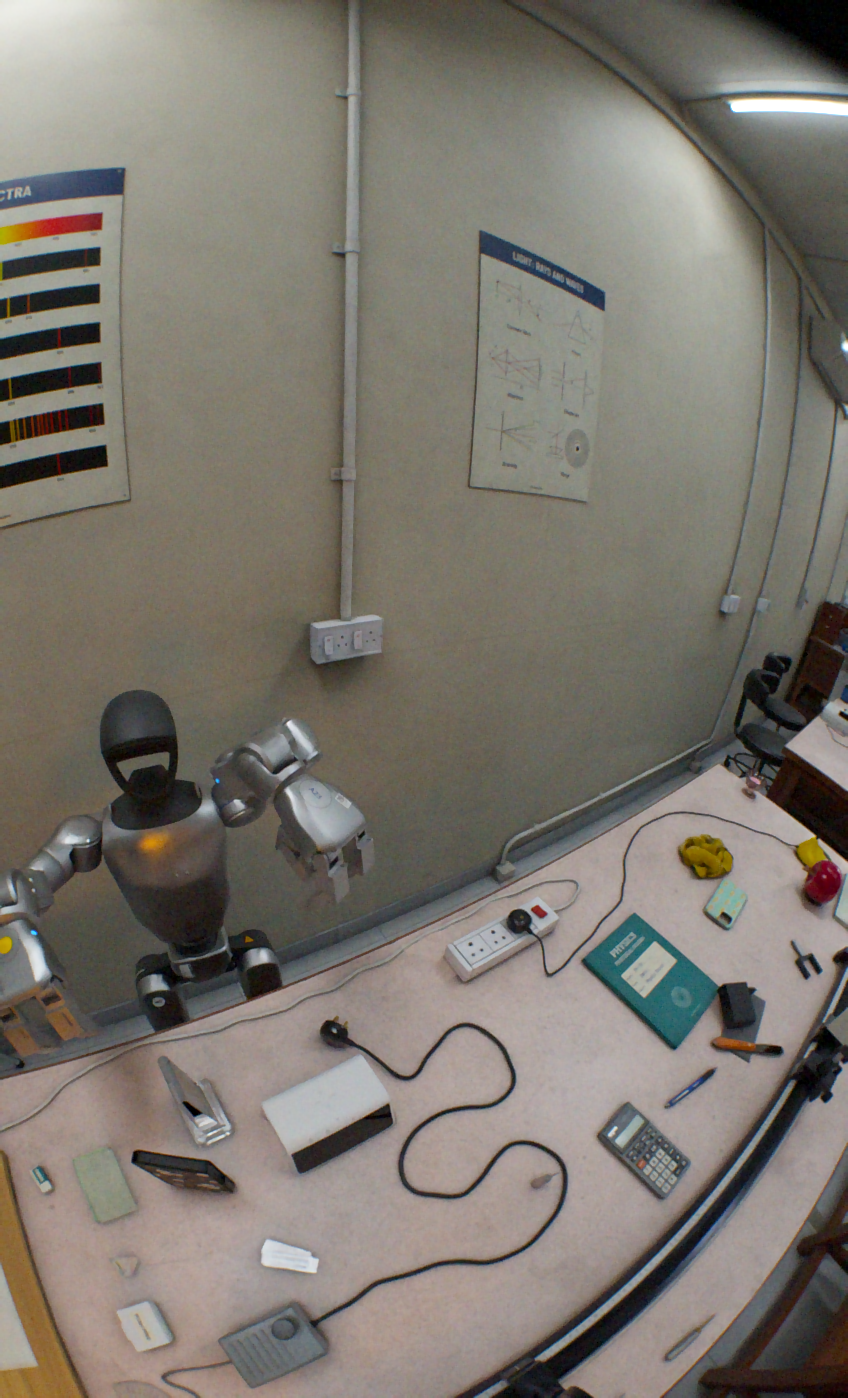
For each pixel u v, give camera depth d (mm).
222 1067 669
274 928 1668
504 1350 324
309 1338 322
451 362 857
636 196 606
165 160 368
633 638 1753
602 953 812
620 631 1684
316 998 773
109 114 244
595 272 783
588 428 1099
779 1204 382
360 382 820
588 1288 375
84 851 712
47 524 728
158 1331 329
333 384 802
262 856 1448
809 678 3413
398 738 1441
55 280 461
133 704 642
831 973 699
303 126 382
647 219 670
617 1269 387
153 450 743
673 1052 646
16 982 389
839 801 1301
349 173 481
